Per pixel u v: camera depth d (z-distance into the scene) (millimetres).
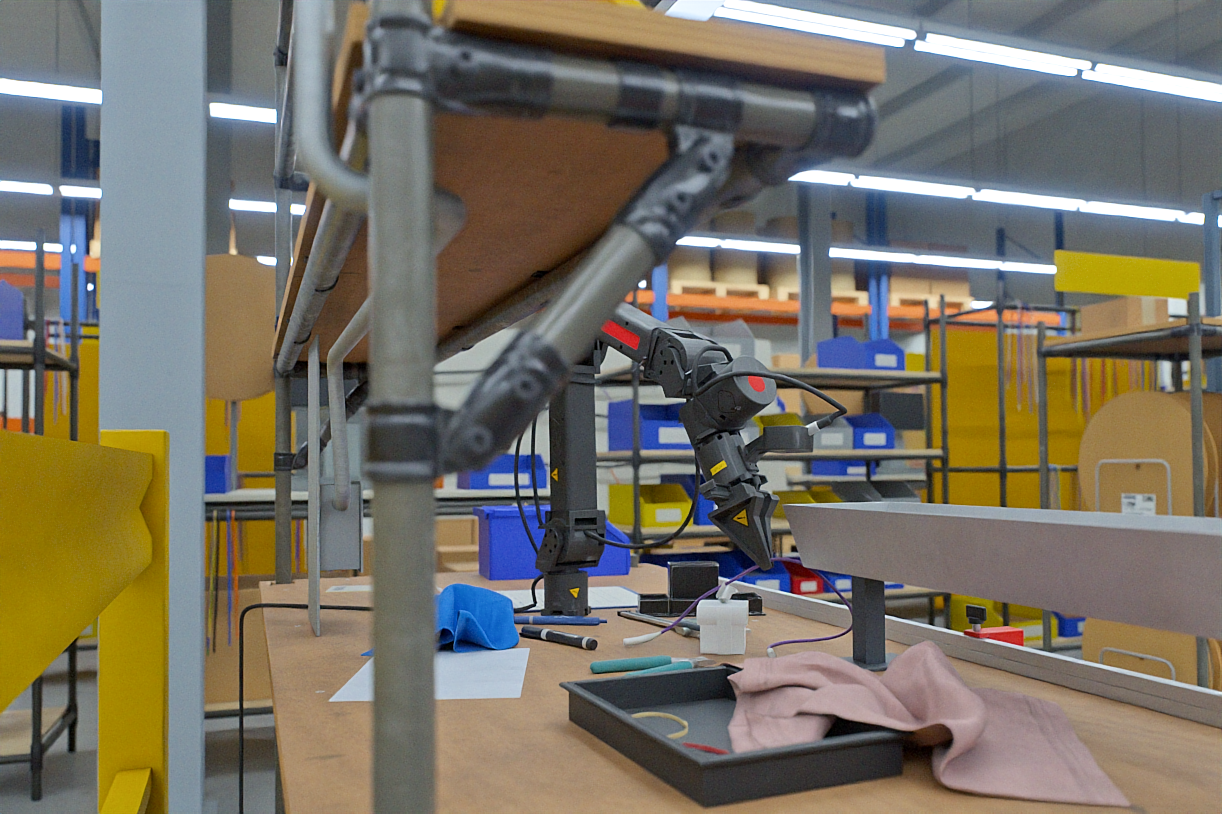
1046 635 3214
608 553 1845
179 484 2681
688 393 1155
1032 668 941
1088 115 13857
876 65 503
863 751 639
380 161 425
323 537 1232
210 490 3220
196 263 2711
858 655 1005
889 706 774
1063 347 3147
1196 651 2708
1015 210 15163
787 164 542
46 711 3481
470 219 777
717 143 480
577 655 1073
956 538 794
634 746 683
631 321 1215
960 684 730
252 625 3314
